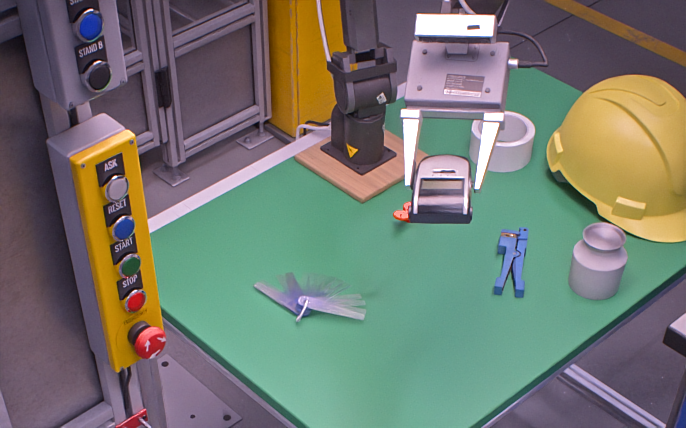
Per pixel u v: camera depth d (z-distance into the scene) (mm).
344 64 1695
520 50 3577
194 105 3040
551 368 1537
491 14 1334
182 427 2533
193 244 1714
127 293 1240
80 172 1105
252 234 1728
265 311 1613
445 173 1309
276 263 1682
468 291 1635
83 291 1255
